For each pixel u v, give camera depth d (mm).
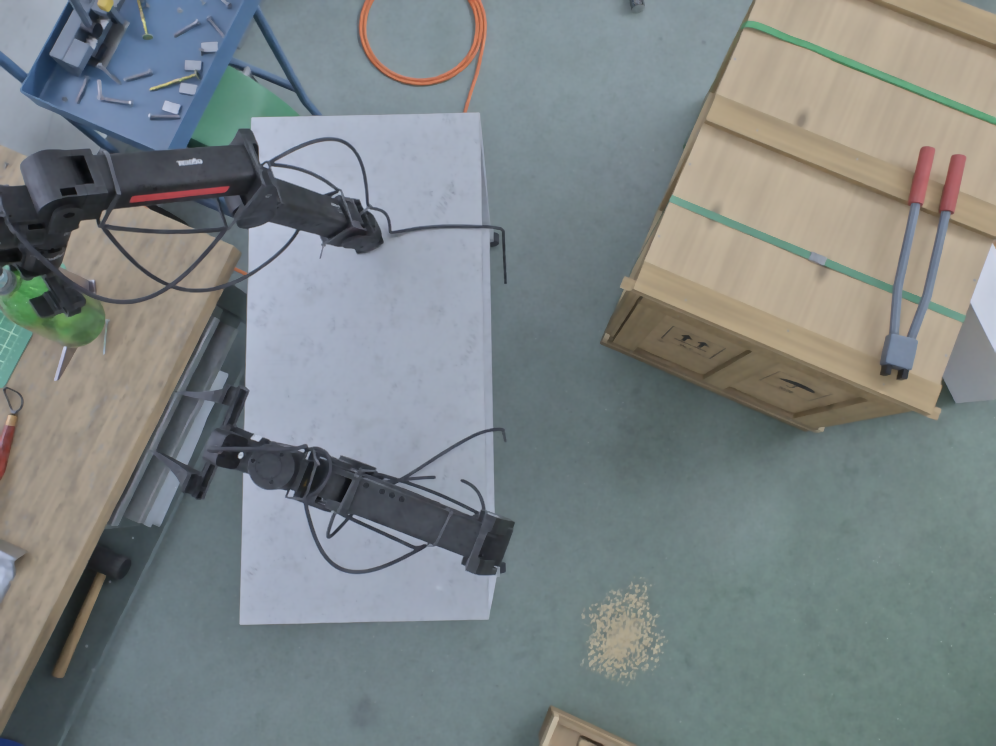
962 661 2138
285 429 1448
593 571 2177
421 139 1519
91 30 1492
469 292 1479
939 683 2131
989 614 2154
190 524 2204
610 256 2294
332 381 1459
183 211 2323
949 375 2170
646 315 1727
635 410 2235
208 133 1776
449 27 2392
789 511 2194
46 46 1509
